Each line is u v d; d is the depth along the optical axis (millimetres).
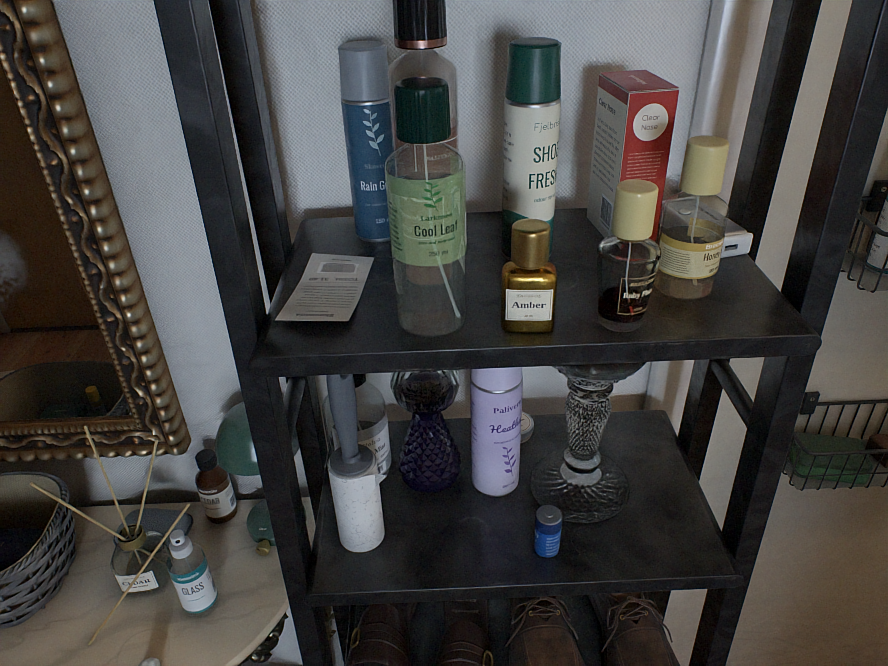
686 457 786
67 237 722
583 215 686
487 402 669
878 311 916
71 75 648
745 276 573
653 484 749
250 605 819
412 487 745
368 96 573
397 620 853
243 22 523
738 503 660
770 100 567
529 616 853
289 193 731
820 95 756
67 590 844
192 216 742
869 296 902
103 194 703
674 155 722
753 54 655
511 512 721
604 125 609
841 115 469
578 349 498
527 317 500
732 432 1027
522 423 813
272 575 854
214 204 474
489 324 521
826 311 533
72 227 717
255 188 595
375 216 631
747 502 640
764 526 652
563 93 683
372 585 651
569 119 697
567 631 849
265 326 530
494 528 704
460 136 703
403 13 484
